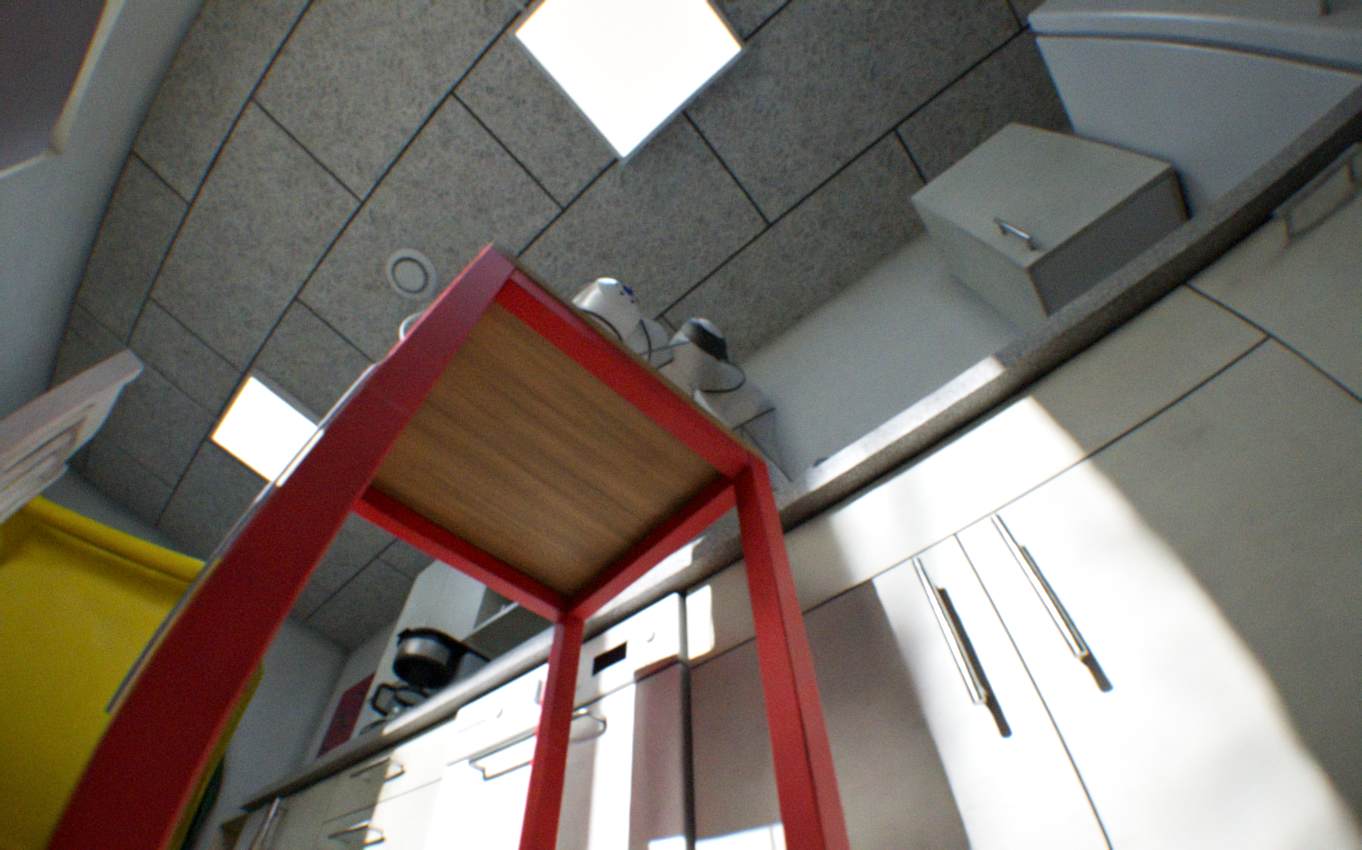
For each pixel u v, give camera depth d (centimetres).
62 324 232.9
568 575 75.4
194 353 250.8
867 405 176.8
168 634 15.4
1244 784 28.9
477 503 67.8
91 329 240.4
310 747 325.1
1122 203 107.0
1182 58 79.9
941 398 70.2
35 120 37.0
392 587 349.7
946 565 59.2
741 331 249.1
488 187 212.3
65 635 117.0
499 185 212.0
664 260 230.4
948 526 62.2
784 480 121.7
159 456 288.0
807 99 195.1
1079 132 131.3
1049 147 137.5
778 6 177.6
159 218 211.8
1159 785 33.4
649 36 178.0
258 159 201.5
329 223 218.1
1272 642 33.0
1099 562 47.6
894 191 213.9
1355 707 25.2
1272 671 31.9
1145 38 87.3
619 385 55.0
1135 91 99.5
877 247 227.1
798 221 221.2
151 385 260.6
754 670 68.0
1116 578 45.6
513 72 189.0
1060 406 61.1
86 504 290.3
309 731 335.5
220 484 299.9
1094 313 61.0
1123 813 34.0
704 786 61.5
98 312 235.3
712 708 68.5
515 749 88.0
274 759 307.7
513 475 65.3
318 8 172.4
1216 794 30.0
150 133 191.0
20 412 50.8
